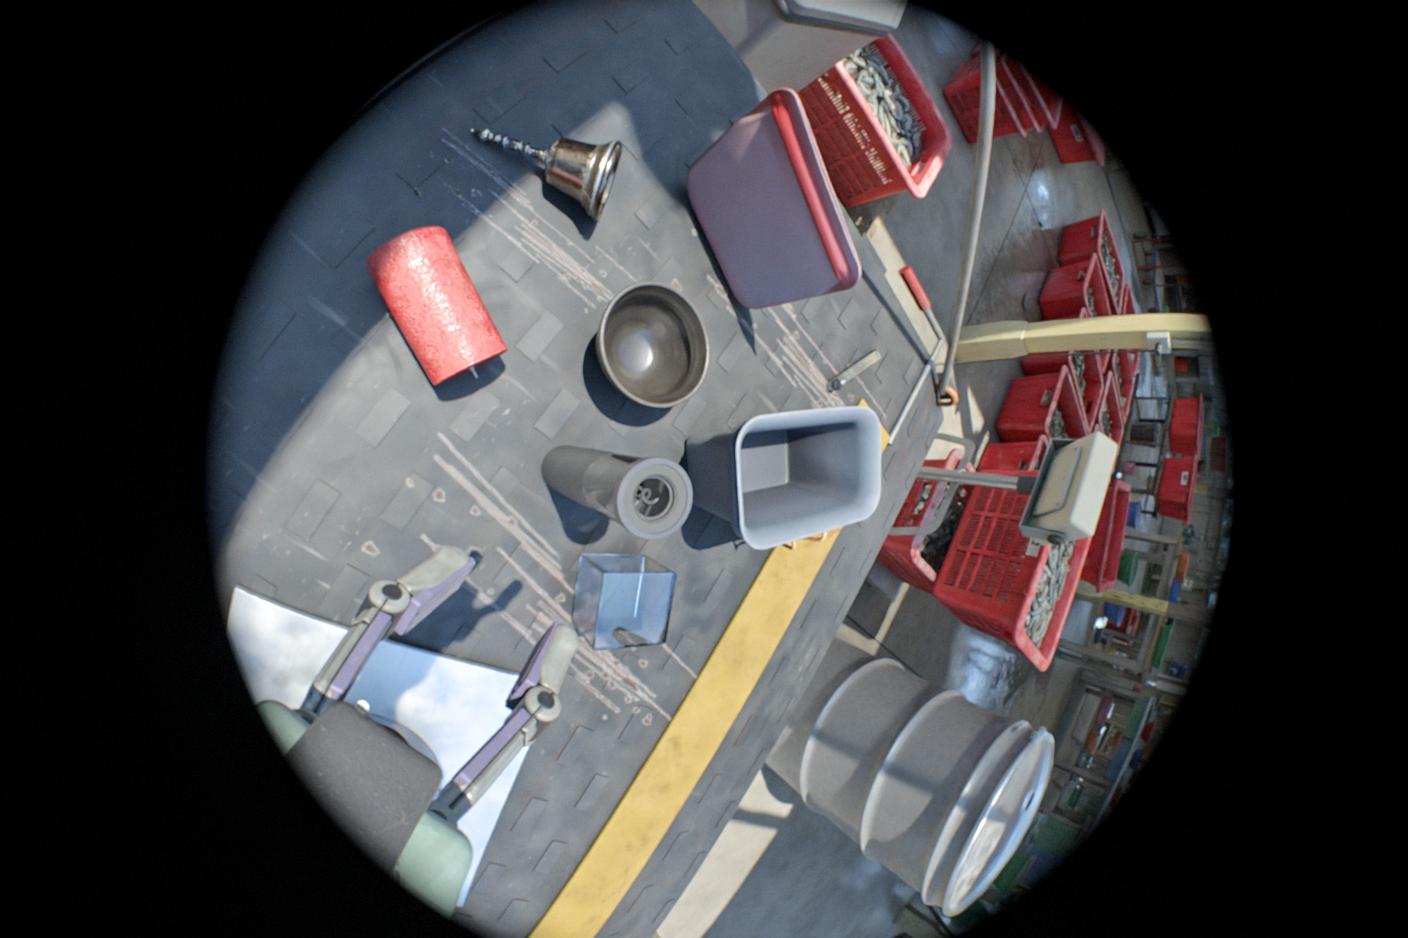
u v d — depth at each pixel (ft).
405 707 1.264
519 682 0.460
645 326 1.537
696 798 2.006
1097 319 5.374
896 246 6.085
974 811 3.355
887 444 2.480
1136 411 14.440
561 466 1.267
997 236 7.770
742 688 2.054
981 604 4.238
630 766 1.785
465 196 1.239
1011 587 4.099
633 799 1.785
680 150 1.606
